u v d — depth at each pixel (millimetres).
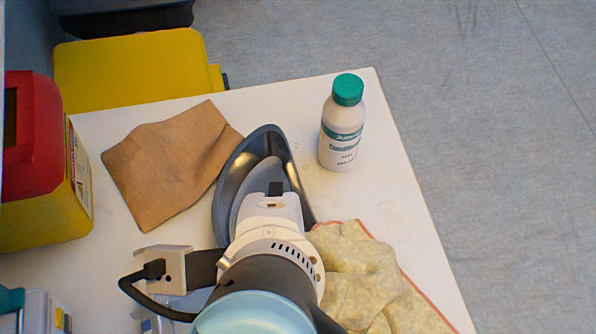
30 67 1194
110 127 711
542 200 1701
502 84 1926
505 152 1784
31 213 547
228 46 1970
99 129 709
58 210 557
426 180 1721
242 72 1913
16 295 509
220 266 325
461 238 1626
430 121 1836
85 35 1278
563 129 1837
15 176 490
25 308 519
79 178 597
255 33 2006
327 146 642
